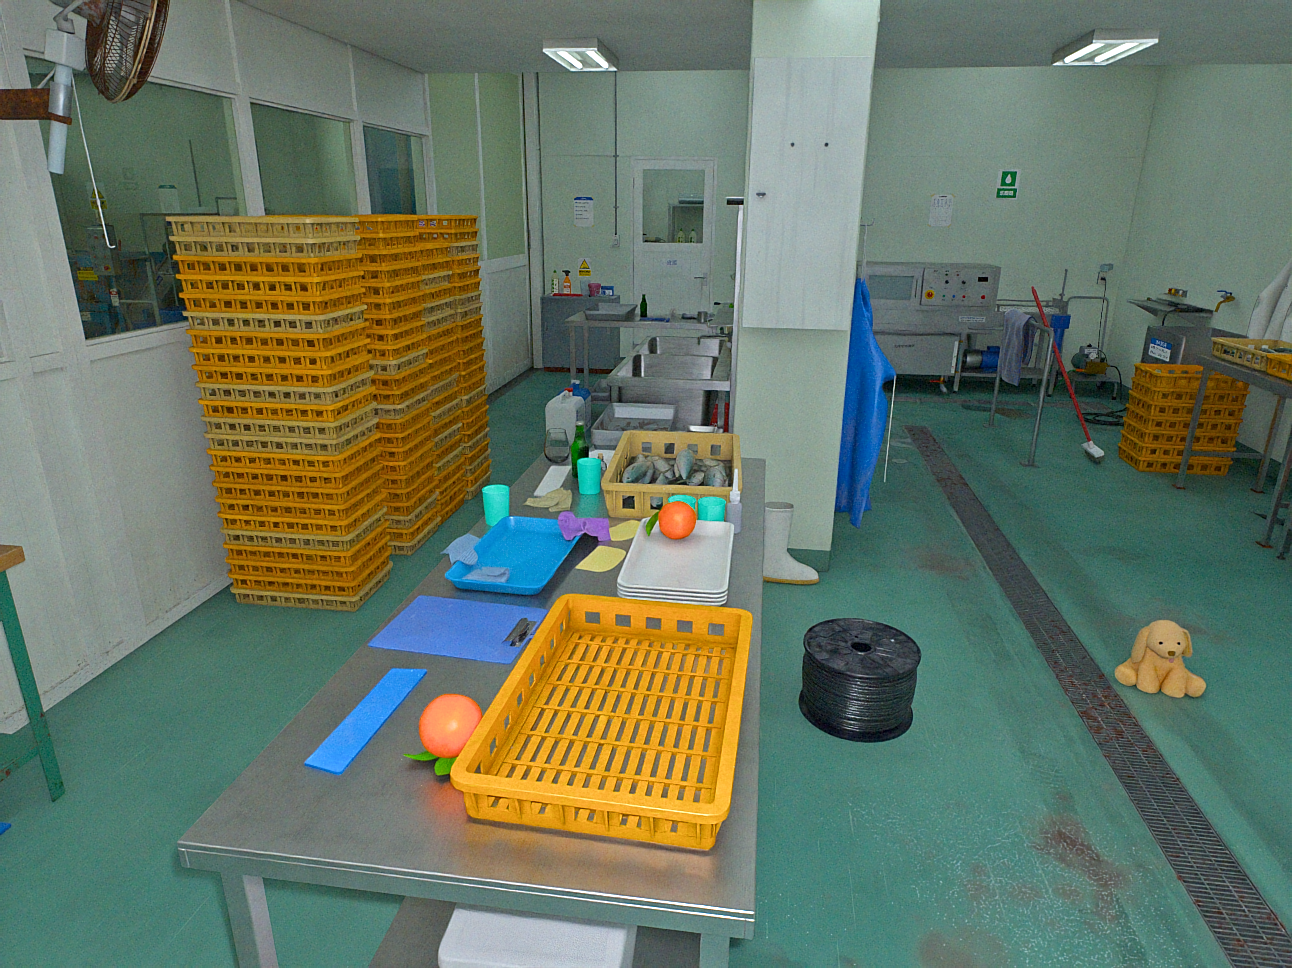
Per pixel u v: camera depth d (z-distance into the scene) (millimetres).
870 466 3821
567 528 2147
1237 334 5987
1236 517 4792
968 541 4401
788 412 3772
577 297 8509
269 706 2887
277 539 3585
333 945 1958
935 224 8167
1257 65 5970
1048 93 7667
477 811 1165
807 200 3345
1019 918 2054
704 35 4253
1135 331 7694
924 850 2269
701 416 4264
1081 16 3753
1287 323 5138
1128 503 5005
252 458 3525
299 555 3505
